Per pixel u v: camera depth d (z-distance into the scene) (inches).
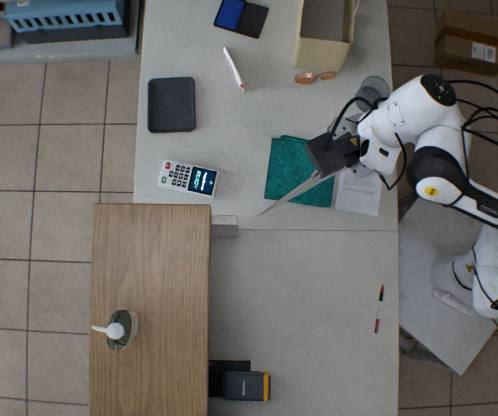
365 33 67.31
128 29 93.72
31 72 97.88
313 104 65.80
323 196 63.39
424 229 69.25
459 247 68.90
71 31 89.88
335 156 38.38
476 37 93.01
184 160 64.68
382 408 60.31
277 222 63.60
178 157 64.74
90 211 93.91
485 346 90.46
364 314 62.00
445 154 35.84
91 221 93.64
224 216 52.02
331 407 60.35
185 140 65.06
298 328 61.75
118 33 91.76
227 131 65.24
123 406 47.87
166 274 49.75
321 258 62.98
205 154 64.80
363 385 60.73
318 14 67.68
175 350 48.70
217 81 66.21
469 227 69.30
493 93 97.60
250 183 64.29
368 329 61.73
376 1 68.05
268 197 63.56
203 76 66.30
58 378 89.44
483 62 92.98
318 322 61.86
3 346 90.17
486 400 88.97
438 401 89.02
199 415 47.79
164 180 63.16
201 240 50.24
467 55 92.50
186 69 66.44
